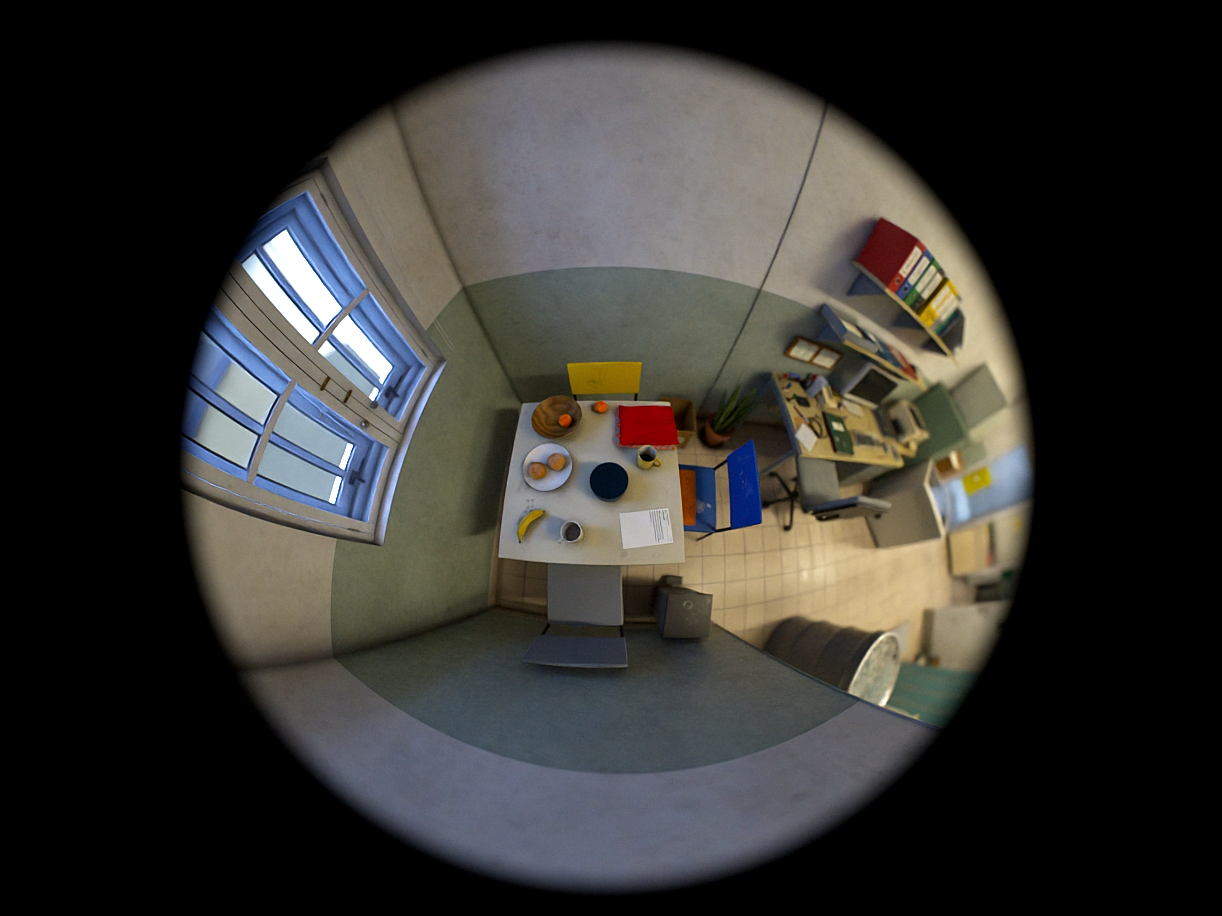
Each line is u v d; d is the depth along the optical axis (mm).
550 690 534
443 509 970
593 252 768
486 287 895
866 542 1426
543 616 1378
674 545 876
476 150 253
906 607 1016
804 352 1073
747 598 1385
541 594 1453
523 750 252
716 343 1208
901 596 1095
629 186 474
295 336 204
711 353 1290
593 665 634
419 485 806
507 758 215
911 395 981
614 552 873
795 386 1202
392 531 638
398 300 546
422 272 575
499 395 1504
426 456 848
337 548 385
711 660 740
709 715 383
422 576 772
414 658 478
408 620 627
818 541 1496
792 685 404
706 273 807
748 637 1266
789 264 630
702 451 1841
